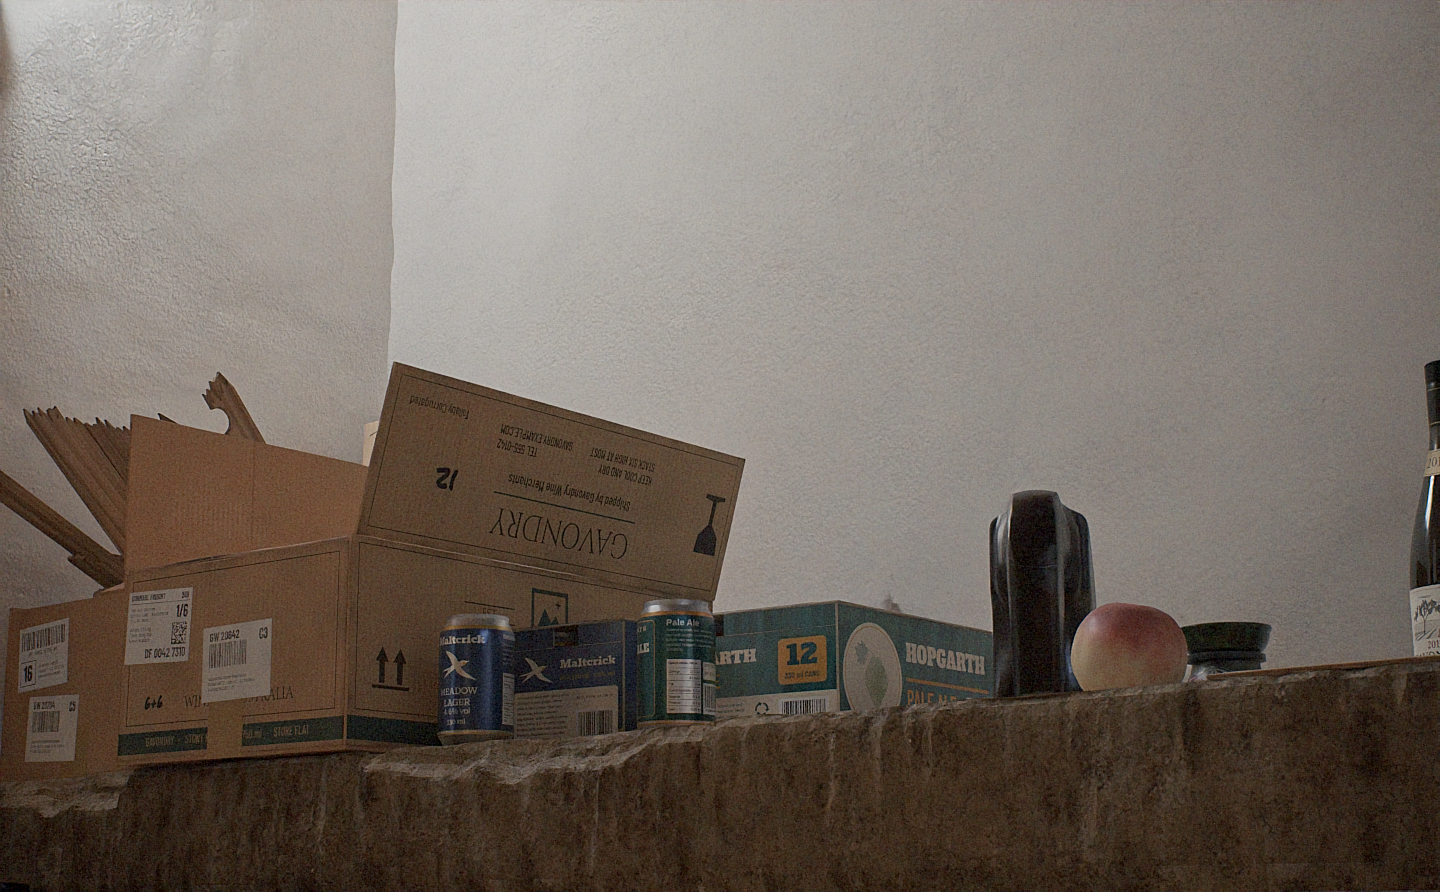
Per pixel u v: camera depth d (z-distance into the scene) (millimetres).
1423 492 1724
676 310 2538
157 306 2609
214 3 2742
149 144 2634
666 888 1572
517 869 1671
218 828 1922
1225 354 2046
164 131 2655
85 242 2542
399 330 2872
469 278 2796
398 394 1888
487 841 1692
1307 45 2039
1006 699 1397
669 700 1732
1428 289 1920
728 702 1864
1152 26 2157
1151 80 2146
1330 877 1223
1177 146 2115
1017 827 1362
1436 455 1723
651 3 2648
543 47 2769
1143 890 1305
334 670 1859
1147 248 2121
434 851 1742
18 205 2478
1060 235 2190
